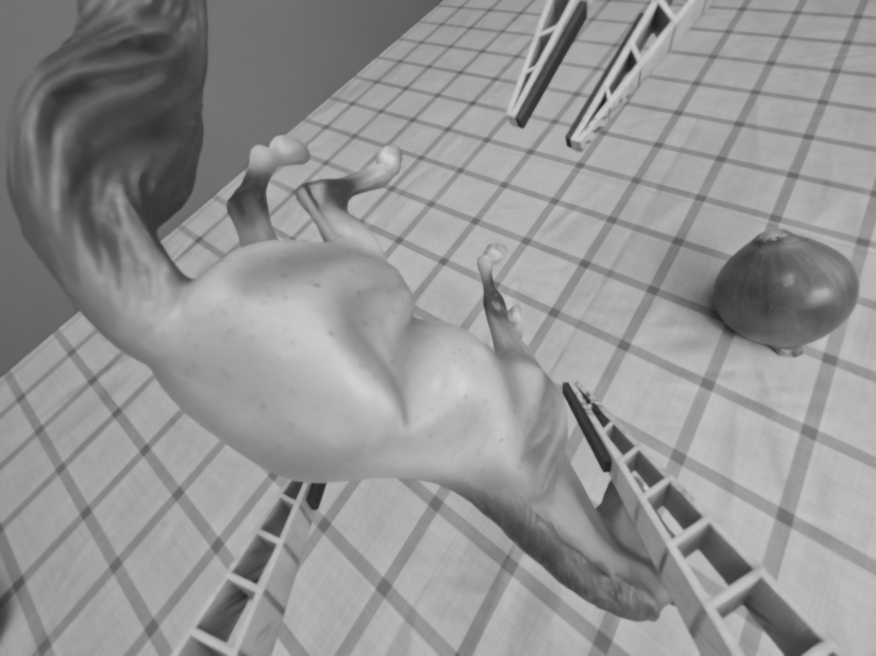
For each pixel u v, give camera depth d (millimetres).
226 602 71
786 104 354
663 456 226
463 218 358
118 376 339
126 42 64
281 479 263
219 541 250
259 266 63
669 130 366
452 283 322
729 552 61
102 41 62
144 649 226
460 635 202
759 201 305
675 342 260
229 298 57
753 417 228
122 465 293
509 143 402
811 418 222
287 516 91
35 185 50
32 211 50
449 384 78
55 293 372
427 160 413
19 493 297
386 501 243
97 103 57
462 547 222
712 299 270
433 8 609
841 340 240
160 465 286
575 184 353
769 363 241
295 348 57
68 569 259
